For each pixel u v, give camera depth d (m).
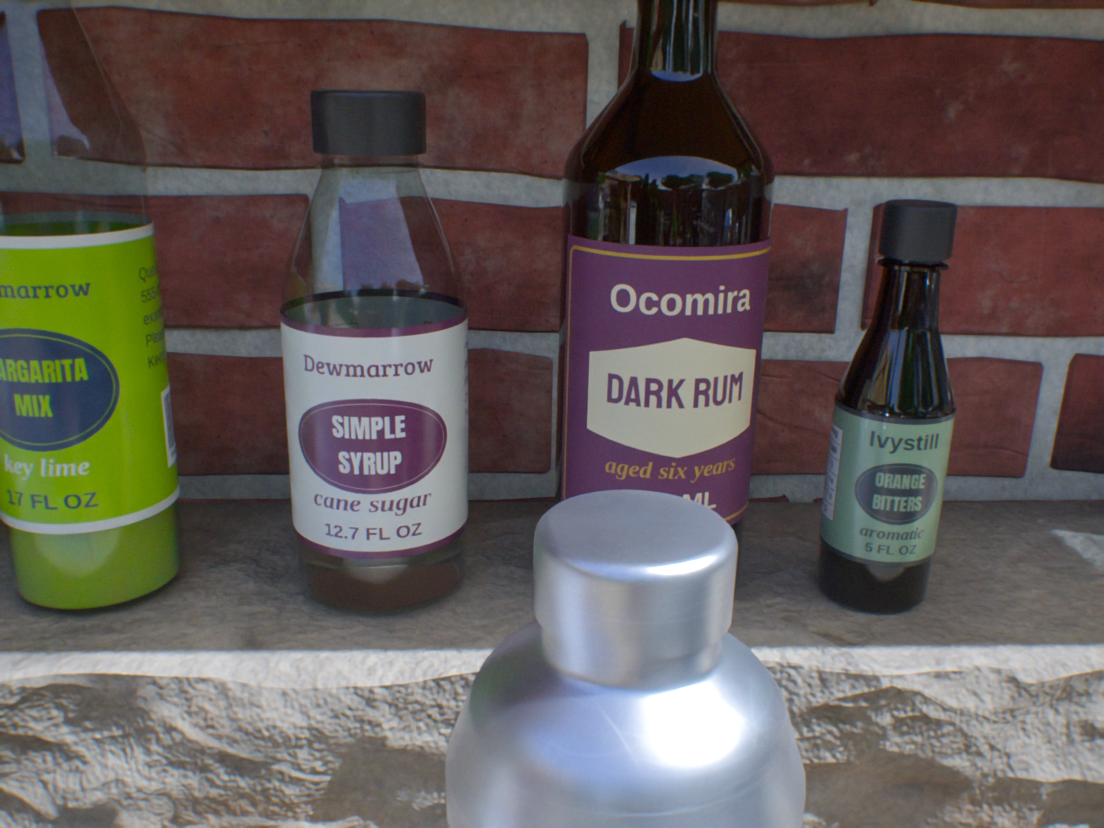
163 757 0.384
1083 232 0.505
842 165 0.488
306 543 0.414
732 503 0.415
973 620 0.425
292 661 0.385
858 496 0.415
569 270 0.397
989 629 0.418
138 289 0.391
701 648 0.224
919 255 0.389
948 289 0.510
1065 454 0.542
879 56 0.473
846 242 0.503
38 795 0.394
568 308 0.402
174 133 0.471
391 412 0.387
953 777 0.402
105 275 0.378
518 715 0.228
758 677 0.242
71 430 0.386
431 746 0.389
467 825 0.232
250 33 0.459
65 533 0.398
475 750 0.234
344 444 0.390
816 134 0.483
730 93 0.475
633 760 0.215
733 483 0.412
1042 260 0.508
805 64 0.474
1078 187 0.500
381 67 0.466
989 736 0.400
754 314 0.394
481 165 0.481
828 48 0.472
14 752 0.388
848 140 0.484
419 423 0.393
